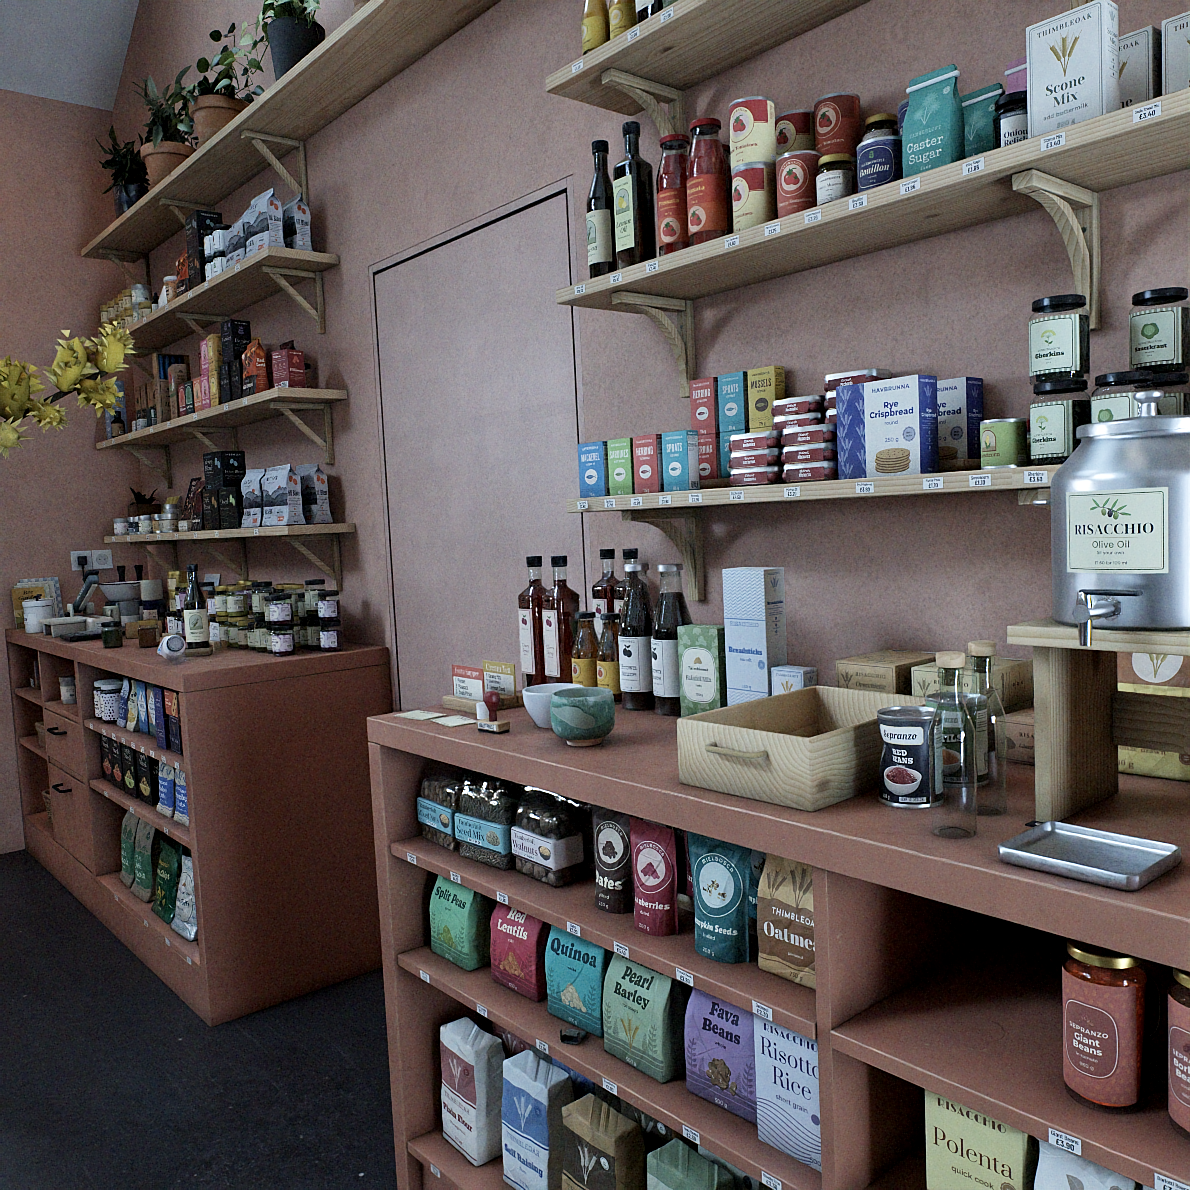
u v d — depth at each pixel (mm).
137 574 4581
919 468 1448
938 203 1426
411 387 2829
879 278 1685
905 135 1426
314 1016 2768
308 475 3139
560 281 2306
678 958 1340
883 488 1458
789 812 1178
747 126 1623
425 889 1938
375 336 2955
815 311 1787
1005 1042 1094
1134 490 966
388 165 2821
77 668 3476
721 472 1929
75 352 509
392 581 3005
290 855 2863
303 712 2877
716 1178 1443
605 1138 1555
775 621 1600
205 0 3679
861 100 1682
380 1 2366
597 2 1874
